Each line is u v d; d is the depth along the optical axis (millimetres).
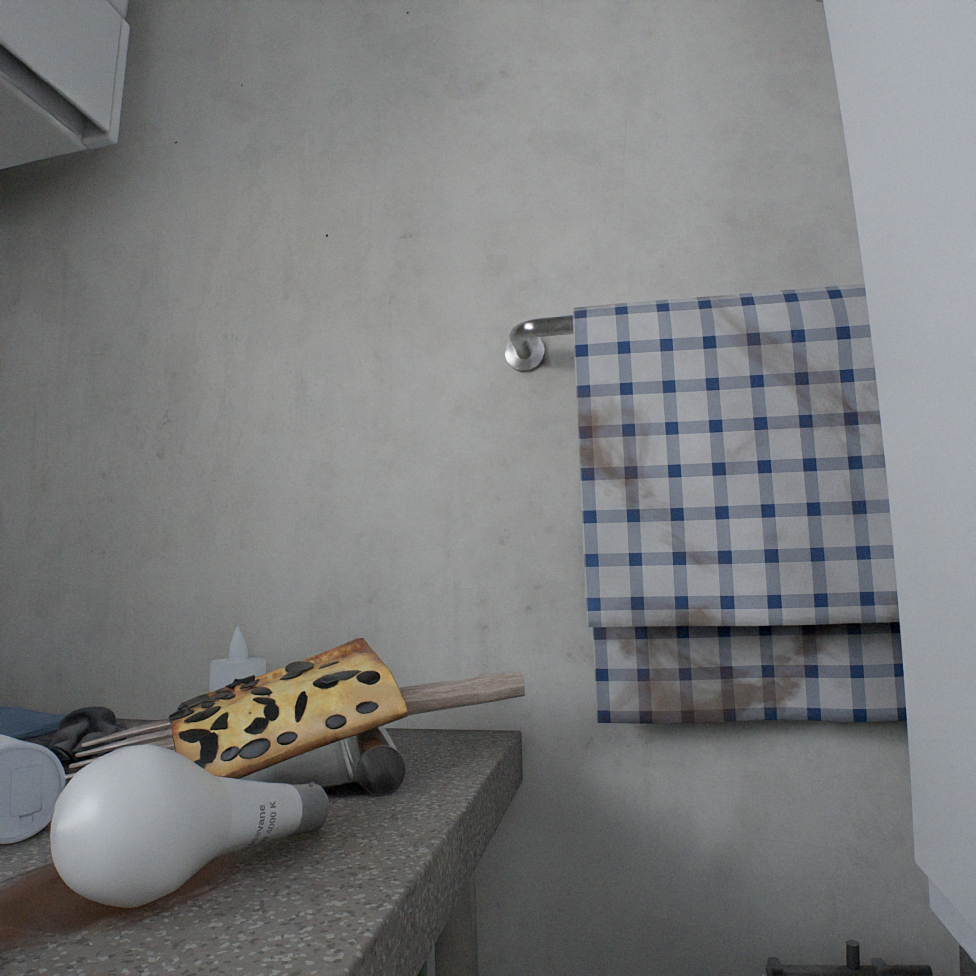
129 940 219
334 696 415
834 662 472
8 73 502
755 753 510
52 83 511
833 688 471
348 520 597
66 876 226
